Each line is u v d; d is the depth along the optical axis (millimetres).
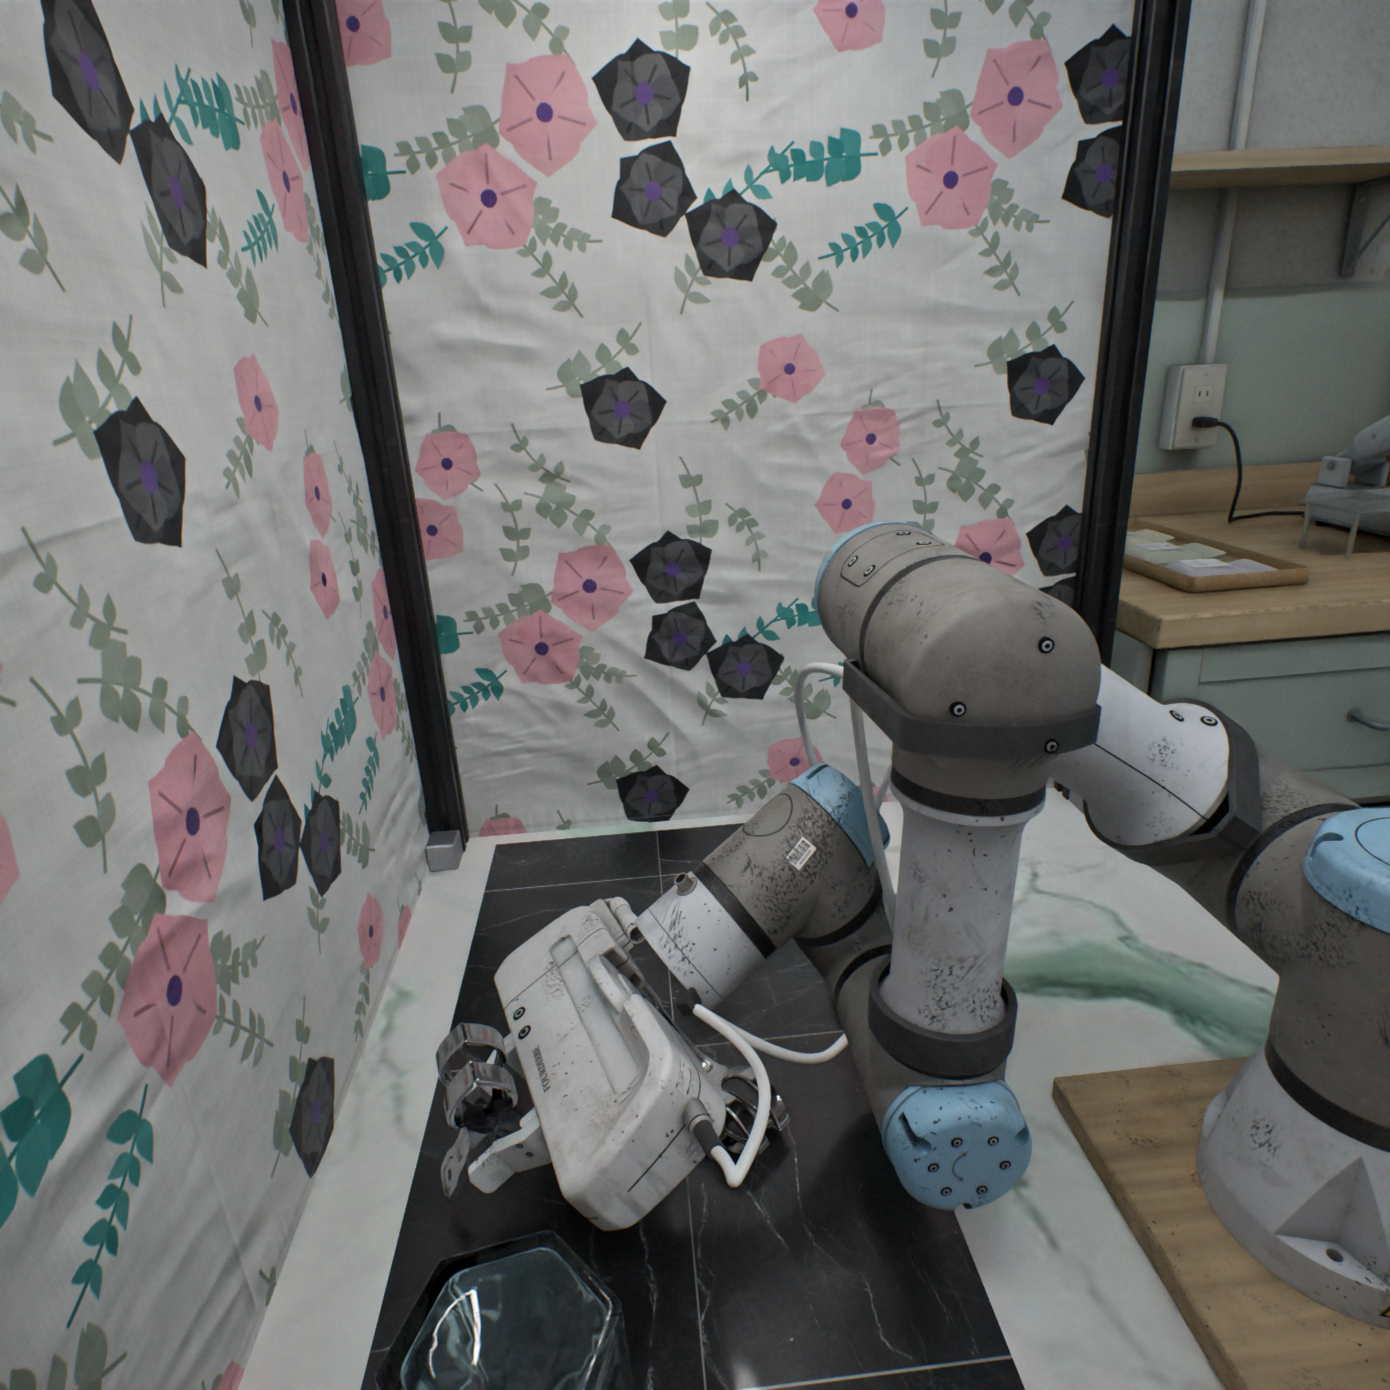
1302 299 1393
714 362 746
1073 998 625
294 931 513
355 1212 493
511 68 662
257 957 463
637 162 690
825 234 719
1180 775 453
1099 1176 491
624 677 837
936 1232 462
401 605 766
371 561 721
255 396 516
